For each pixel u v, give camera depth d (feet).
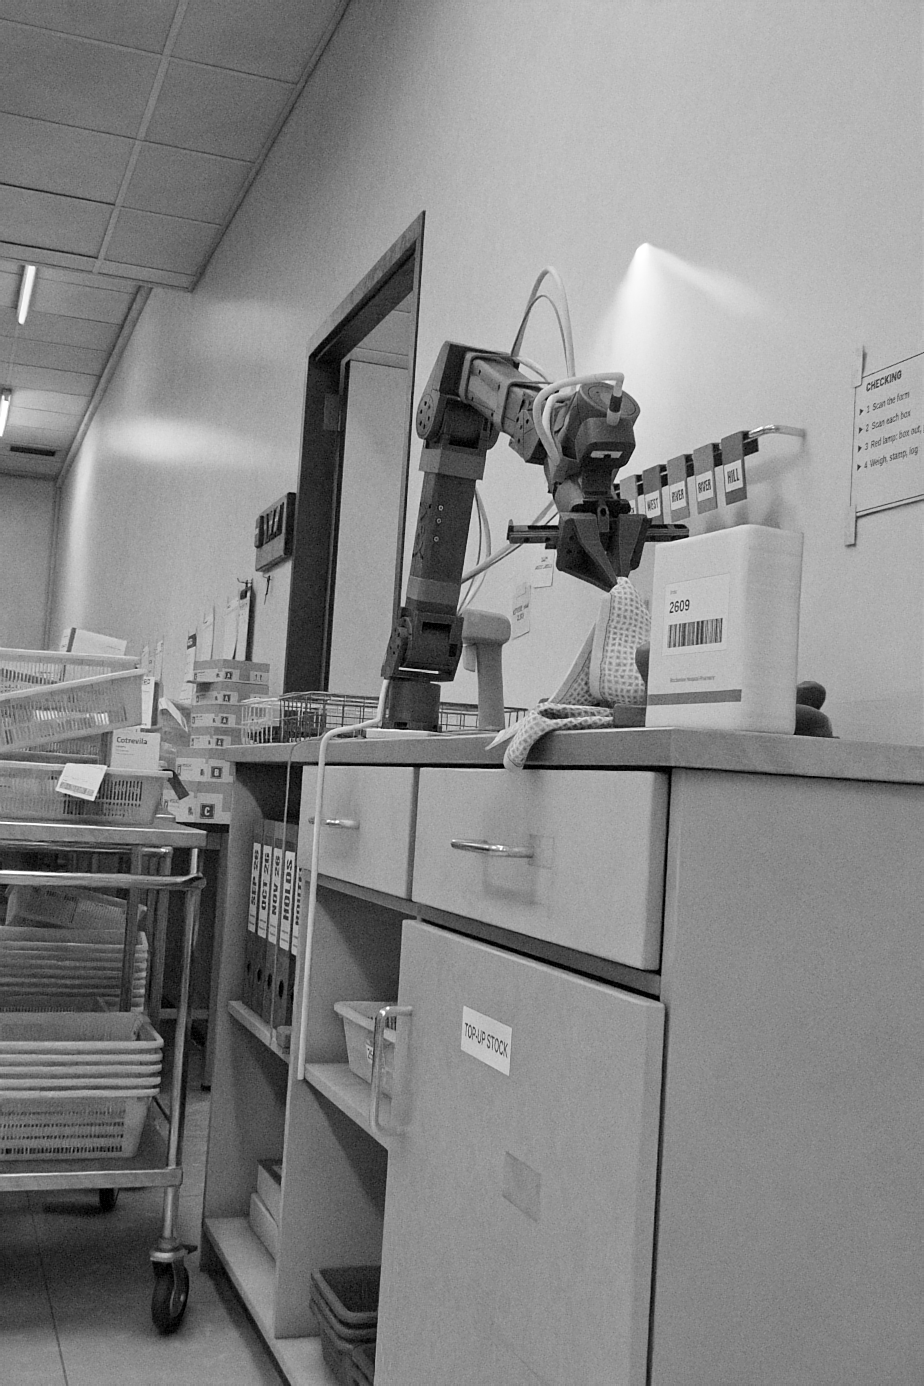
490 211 8.712
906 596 4.625
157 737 7.805
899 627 4.646
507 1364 3.887
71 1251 8.421
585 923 3.676
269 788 8.442
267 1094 8.366
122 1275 8.073
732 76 5.988
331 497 13.031
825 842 3.473
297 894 7.219
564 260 7.549
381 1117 5.613
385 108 11.226
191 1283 8.013
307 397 12.992
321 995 6.646
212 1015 12.983
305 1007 5.732
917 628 4.559
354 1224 6.655
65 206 17.629
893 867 3.534
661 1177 3.300
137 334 26.855
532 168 8.098
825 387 5.156
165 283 20.174
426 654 5.597
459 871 4.578
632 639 4.126
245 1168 8.308
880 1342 3.468
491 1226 4.067
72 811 7.897
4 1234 8.652
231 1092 8.299
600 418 4.282
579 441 4.332
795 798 3.451
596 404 4.437
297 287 13.783
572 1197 3.592
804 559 5.196
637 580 6.450
